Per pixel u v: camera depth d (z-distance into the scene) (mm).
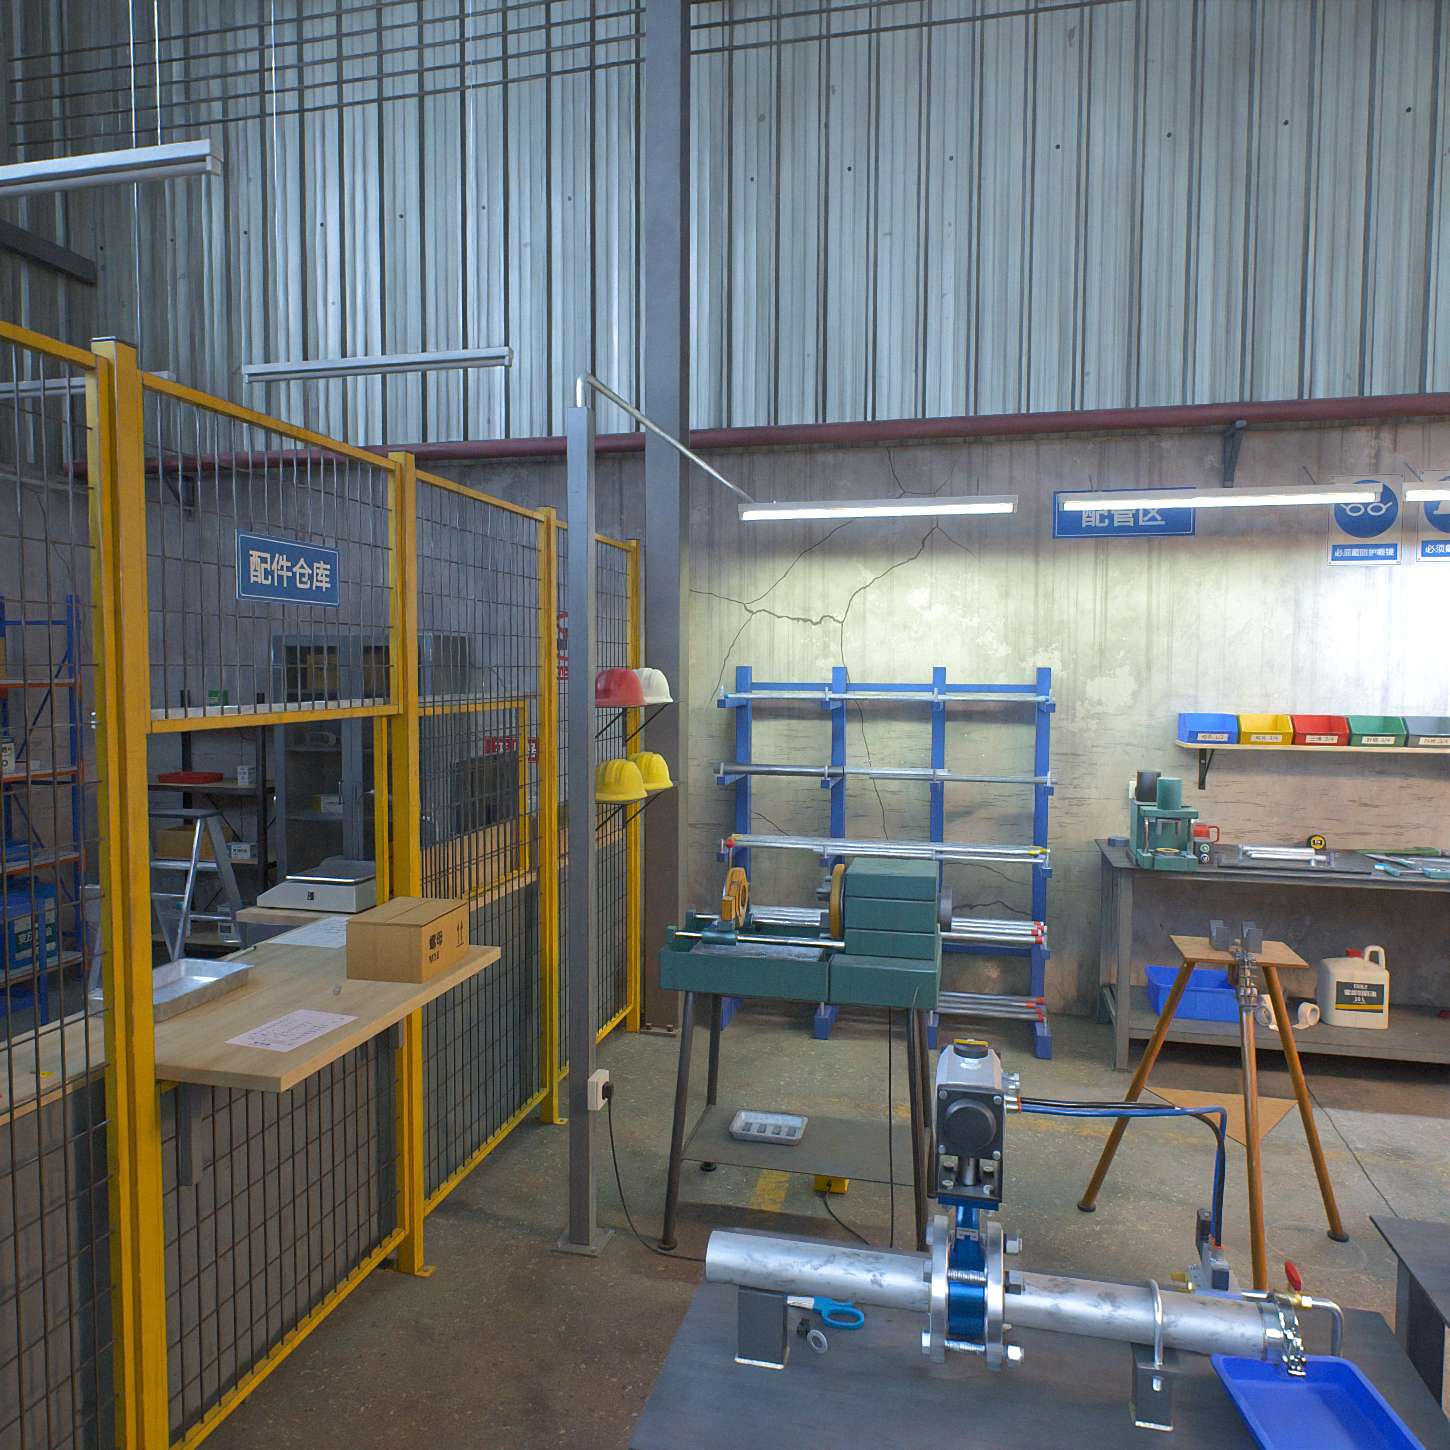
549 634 3692
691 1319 1465
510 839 3548
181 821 6128
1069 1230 3090
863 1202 3246
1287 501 4294
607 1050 4520
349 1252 2715
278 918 3069
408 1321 2647
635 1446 1226
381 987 2379
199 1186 2177
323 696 5840
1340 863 4331
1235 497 4356
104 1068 1931
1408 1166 3497
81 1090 1882
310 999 2291
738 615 5292
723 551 5293
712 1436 1243
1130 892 4270
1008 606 4985
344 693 5341
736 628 5298
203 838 5688
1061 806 4977
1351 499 4239
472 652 5642
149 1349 1917
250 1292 2222
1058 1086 4153
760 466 5226
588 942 2934
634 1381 2429
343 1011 2213
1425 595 4576
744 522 5260
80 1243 1885
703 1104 3967
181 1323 2024
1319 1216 3175
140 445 1875
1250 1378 1333
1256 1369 1334
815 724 5230
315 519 5821
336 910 3075
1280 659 4723
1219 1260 1396
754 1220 3138
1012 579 4975
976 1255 1306
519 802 3641
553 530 3694
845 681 5090
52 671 1714
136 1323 1898
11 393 4791
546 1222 3121
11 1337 1751
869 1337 1428
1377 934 4690
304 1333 2390
